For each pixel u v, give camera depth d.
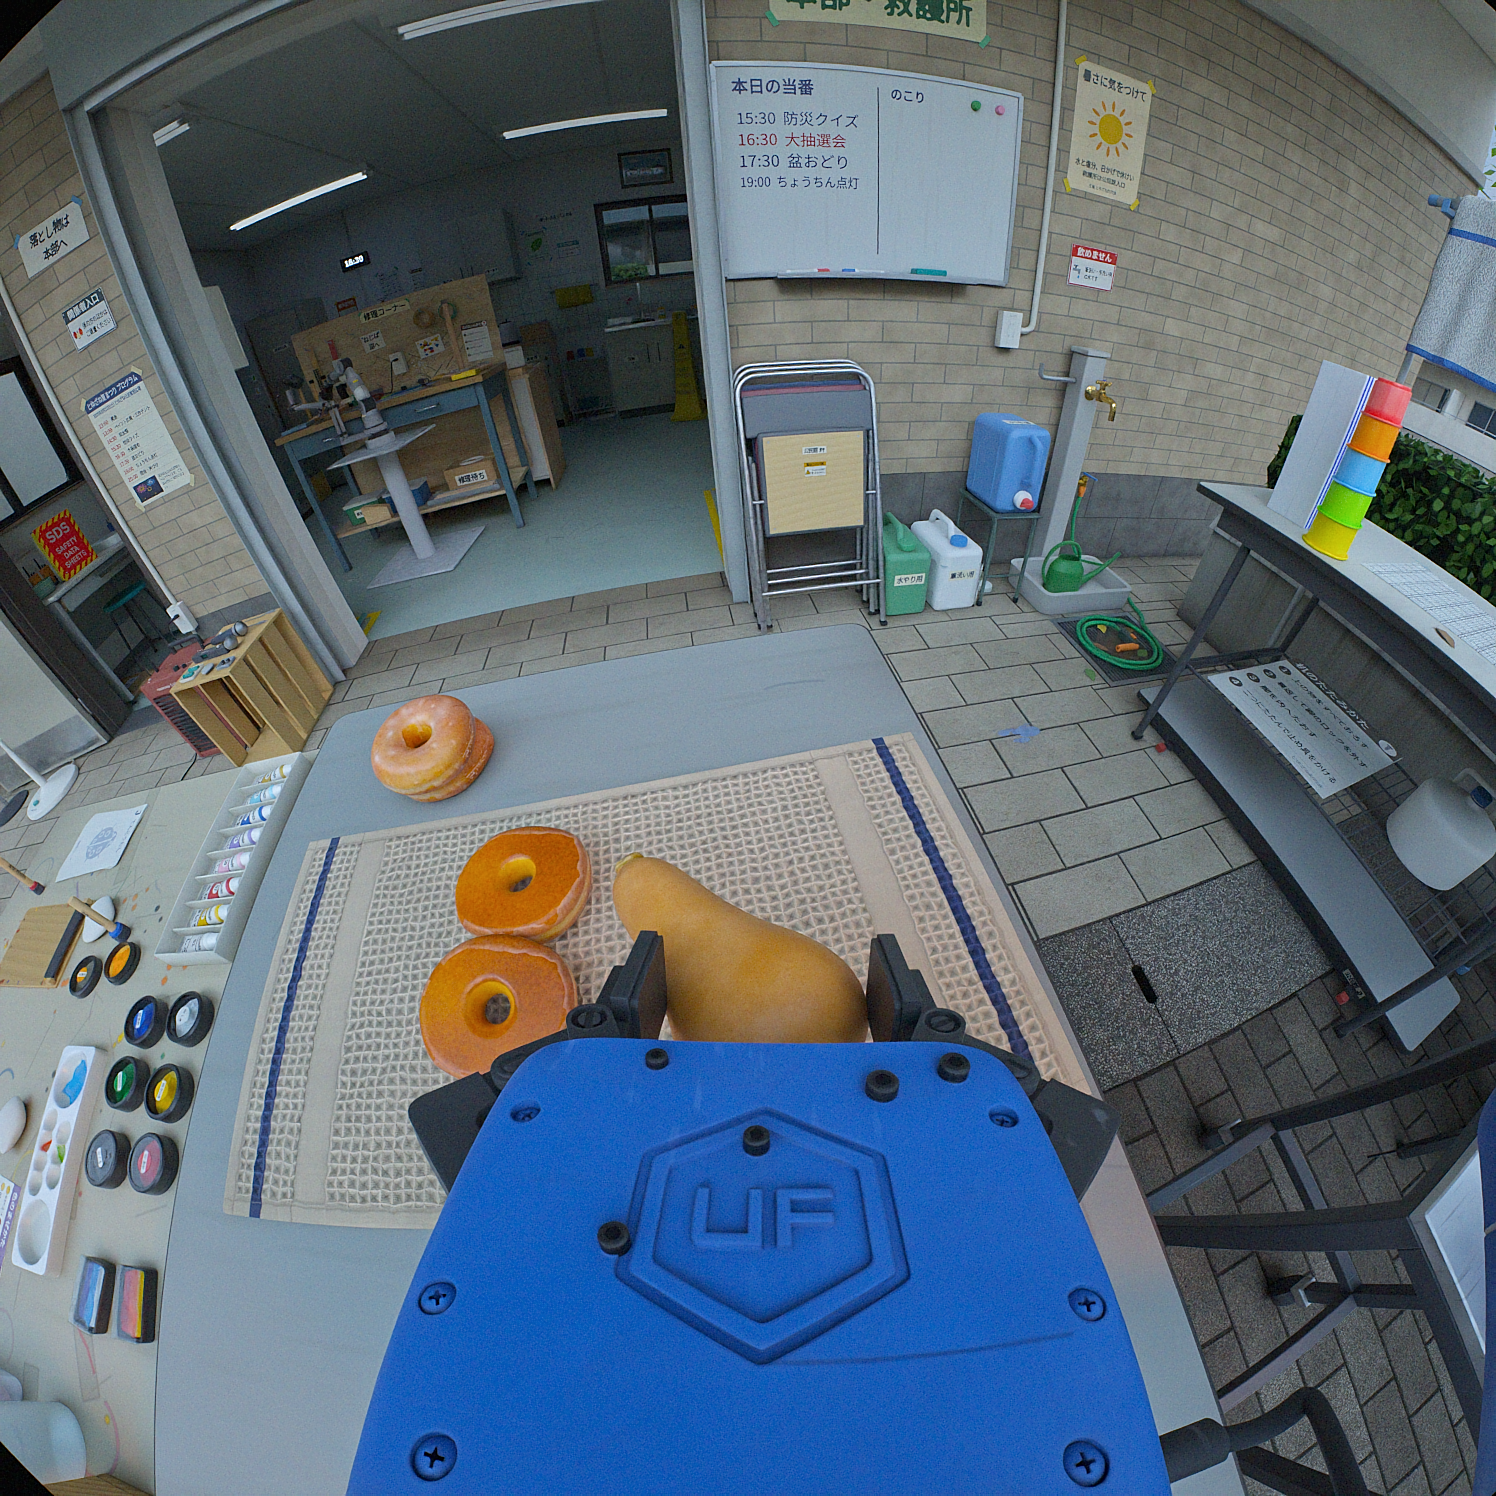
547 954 0.280
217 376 1.066
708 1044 0.098
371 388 2.308
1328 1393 0.343
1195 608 1.782
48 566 1.466
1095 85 0.853
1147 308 1.404
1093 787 1.315
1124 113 0.909
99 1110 0.232
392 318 2.084
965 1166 0.068
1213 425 1.767
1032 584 1.883
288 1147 0.221
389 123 1.668
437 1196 0.216
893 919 0.330
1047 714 1.511
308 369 2.108
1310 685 1.124
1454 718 0.873
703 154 0.941
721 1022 0.149
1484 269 0.407
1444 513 0.822
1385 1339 0.365
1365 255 1.144
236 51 0.455
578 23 1.225
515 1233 0.055
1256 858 1.118
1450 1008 0.689
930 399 1.616
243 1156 0.211
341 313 3.396
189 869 0.410
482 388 2.139
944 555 1.742
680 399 4.089
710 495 2.803
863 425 1.509
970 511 1.960
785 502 1.595
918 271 1.253
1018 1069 0.109
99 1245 0.163
